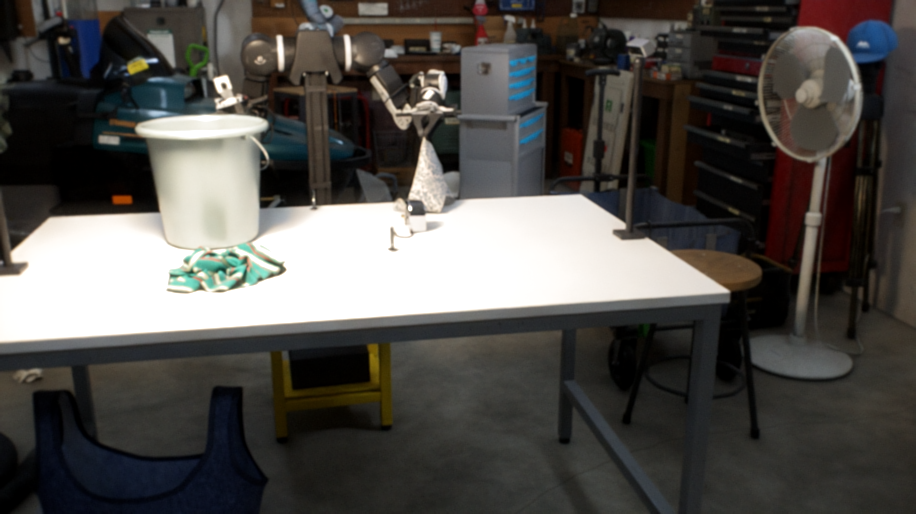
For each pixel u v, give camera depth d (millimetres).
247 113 2193
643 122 6187
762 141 3909
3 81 3624
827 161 3463
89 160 3397
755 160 3695
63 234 1985
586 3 6895
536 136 4810
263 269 1671
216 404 1669
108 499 1623
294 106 6133
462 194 4605
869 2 3488
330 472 2431
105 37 6019
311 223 2087
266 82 2404
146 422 2721
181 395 2909
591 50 6027
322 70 2385
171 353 1425
